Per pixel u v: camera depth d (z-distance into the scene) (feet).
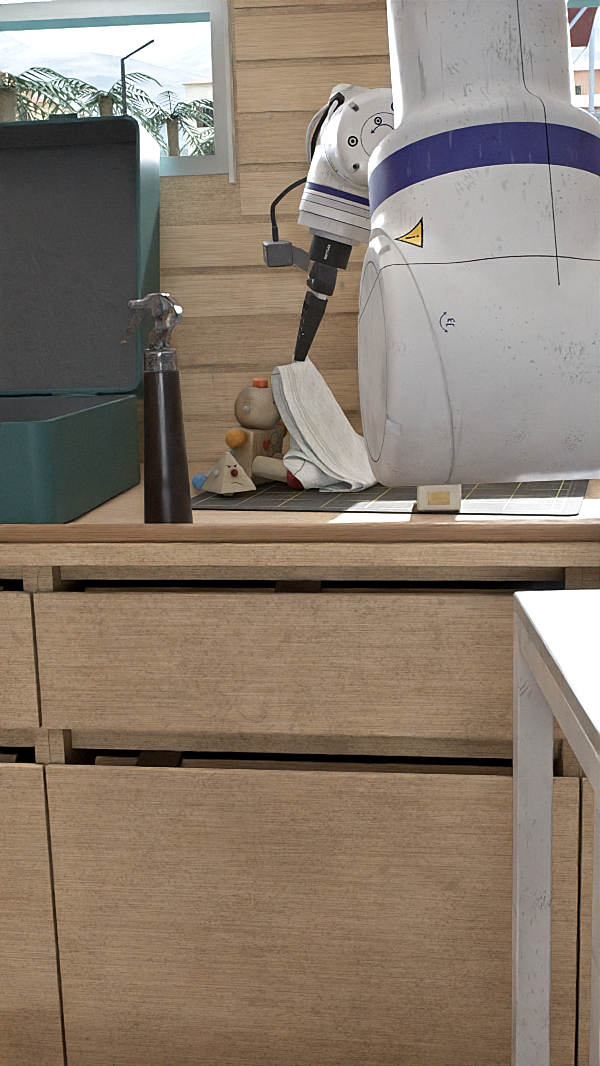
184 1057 4.314
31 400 5.318
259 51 5.646
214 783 4.109
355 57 5.645
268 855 4.129
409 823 4.038
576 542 3.781
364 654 3.955
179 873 4.187
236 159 5.749
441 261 2.385
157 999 4.287
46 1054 4.390
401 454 2.419
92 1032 4.347
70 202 5.642
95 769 4.161
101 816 4.189
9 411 5.341
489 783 3.975
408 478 2.502
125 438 5.049
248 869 4.148
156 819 4.162
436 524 3.832
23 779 4.204
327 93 5.663
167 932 4.234
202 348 5.892
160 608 4.023
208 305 5.855
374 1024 4.188
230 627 4.002
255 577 4.110
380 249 2.437
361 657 3.958
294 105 5.679
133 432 5.165
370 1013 4.182
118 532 3.972
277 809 4.094
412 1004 4.155
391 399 2.359
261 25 5.626
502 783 3.969
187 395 5.934
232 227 5.788
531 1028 3.484
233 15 5.639
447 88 2.499
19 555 4.017
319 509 4.470
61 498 4.275
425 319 2.329
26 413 5.332
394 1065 4.206
